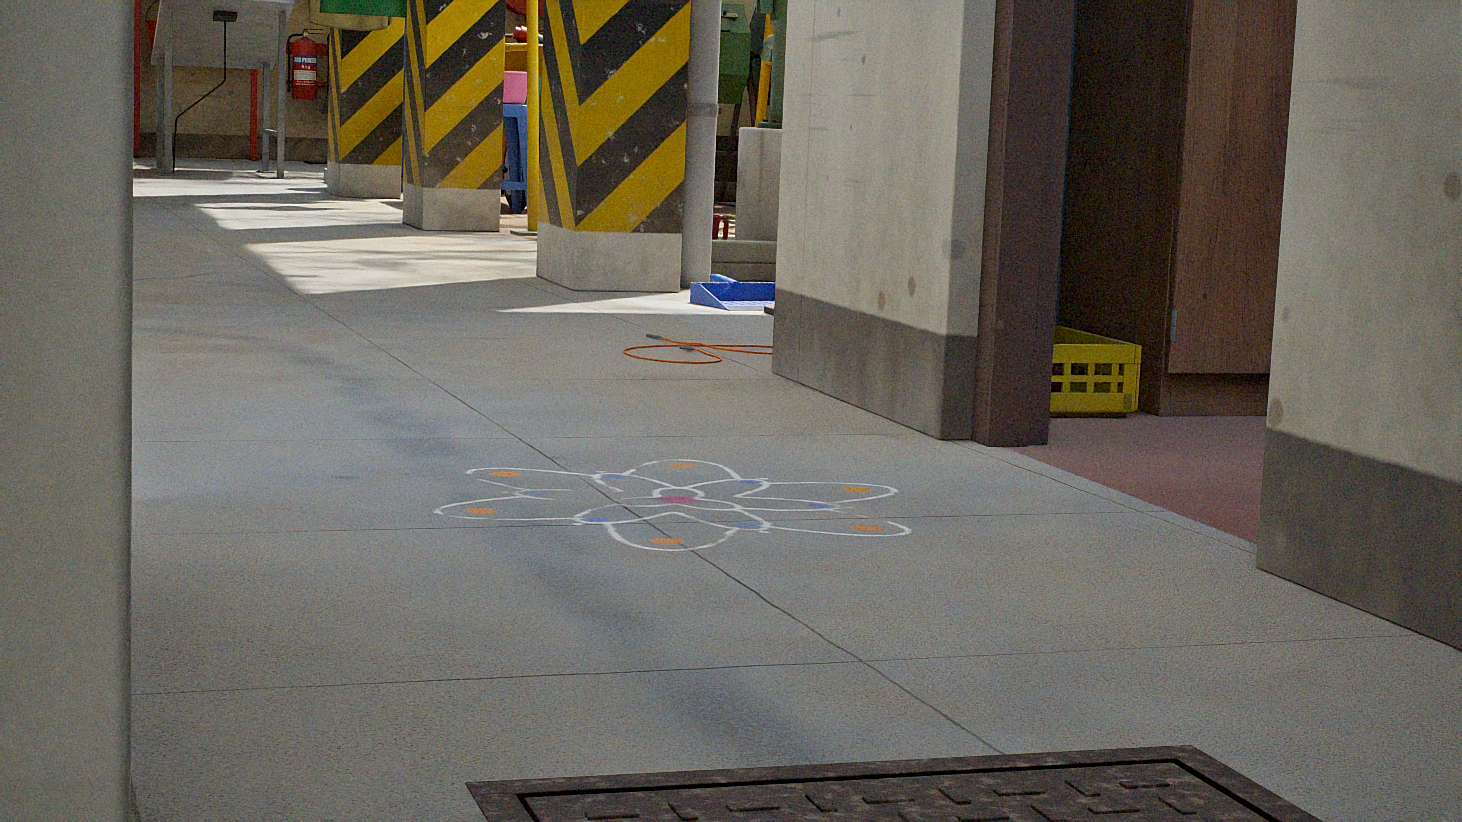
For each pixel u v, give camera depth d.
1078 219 3.927
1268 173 3.620
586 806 1.512
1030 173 3.188
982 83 3.212
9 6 0.418
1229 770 1.652
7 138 0.421
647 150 5.572
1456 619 2.074
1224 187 3.600
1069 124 3.970
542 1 14.795
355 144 9.950
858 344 3.596
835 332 3.700
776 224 6.190
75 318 0.430
